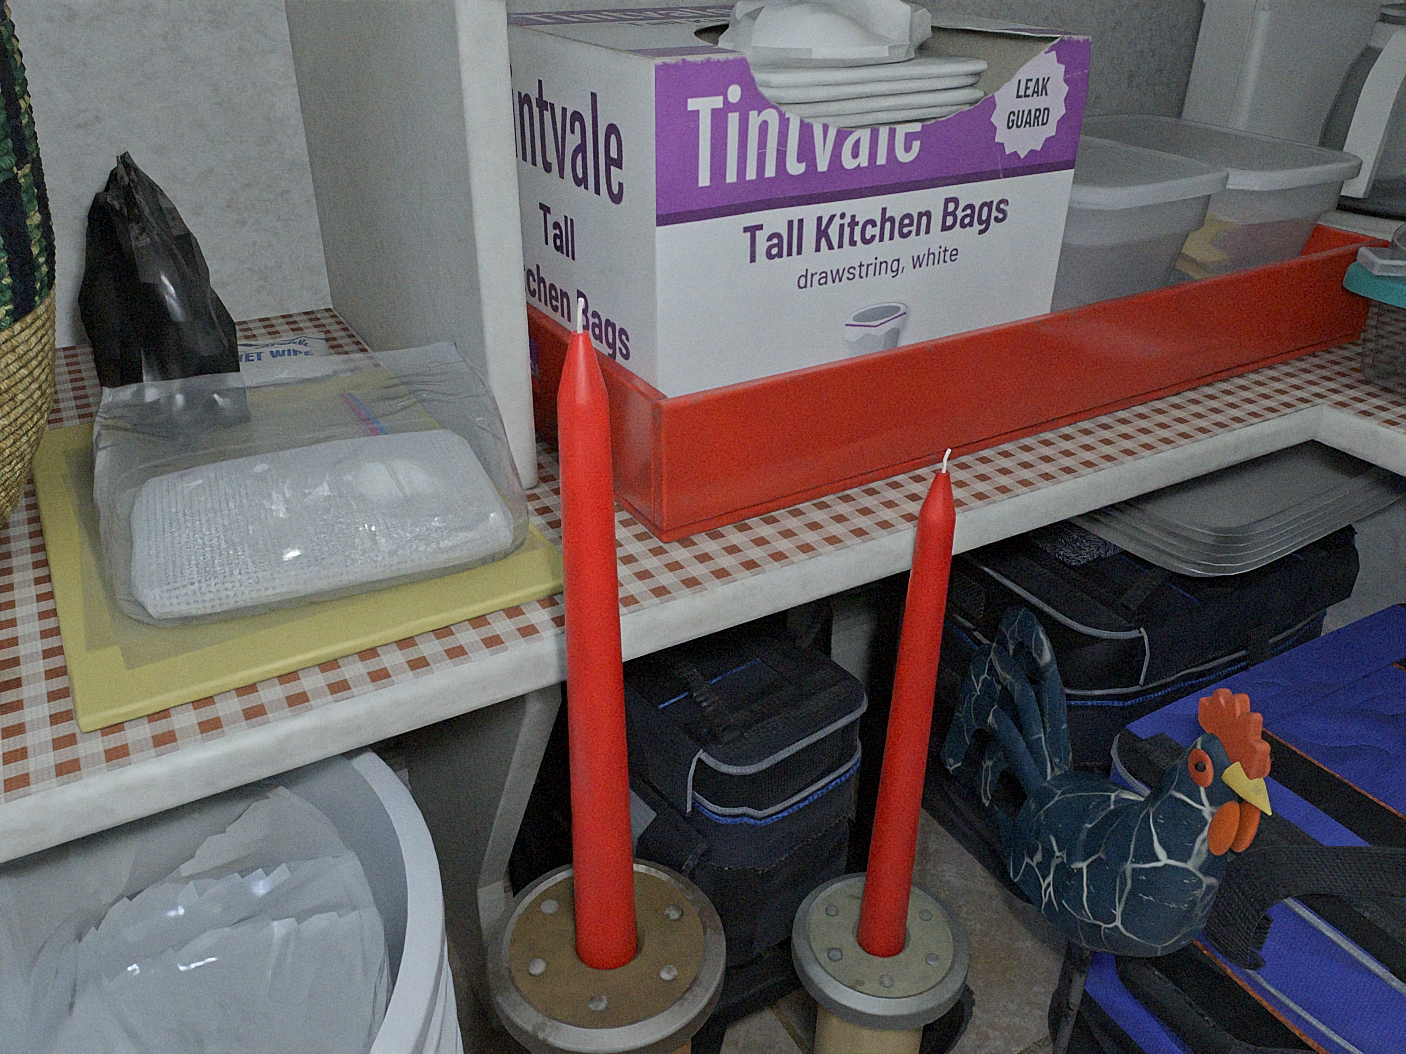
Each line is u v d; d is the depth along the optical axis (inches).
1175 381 22.89
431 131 17.34
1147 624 30.75
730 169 16.03
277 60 24.43
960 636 35.59
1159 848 19.79
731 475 17.58
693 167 15.68
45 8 21.99
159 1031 14.93
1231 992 24.90
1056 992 31.91
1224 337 23.14
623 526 18.01
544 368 19.82
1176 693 33.28
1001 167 18.71
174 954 15.42
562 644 15.37
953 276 19.24
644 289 16.54
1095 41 35.98
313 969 15.21
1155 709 33.14
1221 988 25.13
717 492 17.58
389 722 14.41
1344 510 30.24
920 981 19.71
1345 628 31.38
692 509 17.46
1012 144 18.61
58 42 22.33
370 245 22.44
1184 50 38.16
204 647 14.58
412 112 17.94
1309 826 24.55
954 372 19.27
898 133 17.28
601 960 15.37
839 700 25.39
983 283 19.68
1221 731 18.63
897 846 18.92
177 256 18.60
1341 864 23.42
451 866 31.63
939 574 16.34
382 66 18.76
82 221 23.91
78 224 23.89
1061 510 19.73
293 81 24.77
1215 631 31.88
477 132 15.97
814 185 16.92
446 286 18.62
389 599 15.63
